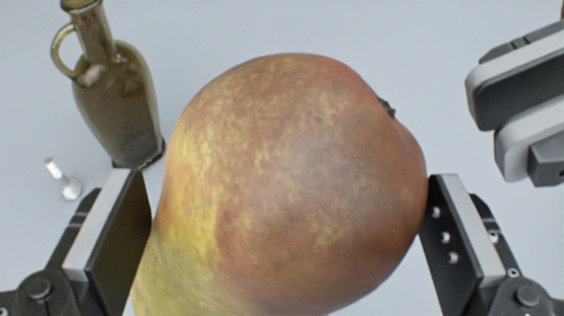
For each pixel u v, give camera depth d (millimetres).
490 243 84
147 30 544
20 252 374
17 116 457
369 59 546
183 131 99
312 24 572
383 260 91
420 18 602
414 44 570
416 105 511
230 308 101
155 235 114
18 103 467
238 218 84
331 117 86
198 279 99
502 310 69
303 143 82
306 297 89
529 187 462
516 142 87
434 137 488
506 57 98
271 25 564
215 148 89
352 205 83
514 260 85
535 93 103
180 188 97
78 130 454
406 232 93
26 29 534
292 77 92
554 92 104
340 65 100
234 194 84
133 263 102
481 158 478
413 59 554
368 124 88
